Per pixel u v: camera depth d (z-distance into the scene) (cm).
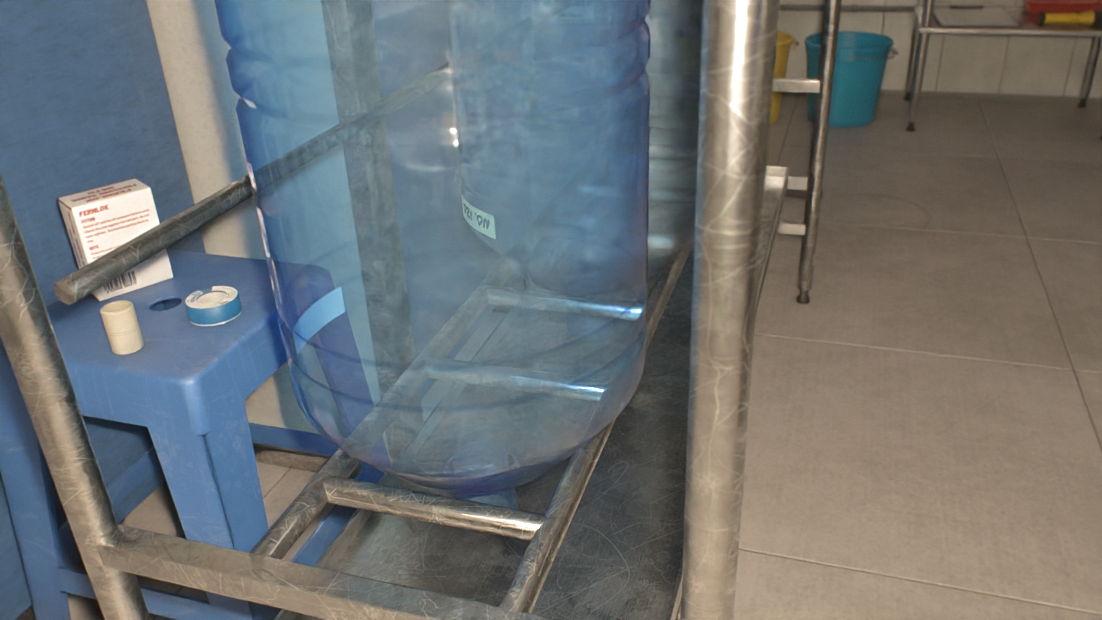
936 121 291.5
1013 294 184.4
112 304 84.8
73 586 97.1
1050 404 149.6
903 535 123.6
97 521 61.0
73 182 104.2
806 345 169.7
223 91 114.8
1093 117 288.5
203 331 88.4
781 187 162.2
